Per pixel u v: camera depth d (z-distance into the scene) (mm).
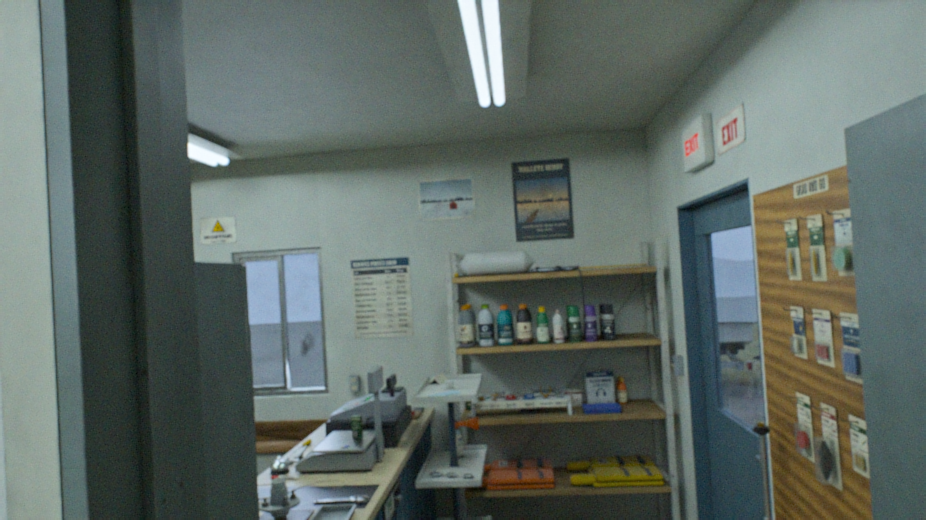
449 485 2862
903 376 1200
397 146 3956
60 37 324
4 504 330
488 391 3907
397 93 2826
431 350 3945
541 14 2049
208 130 3281
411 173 3976
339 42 2185
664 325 3410
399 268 3970
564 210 3878
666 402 3402
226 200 4089
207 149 3455
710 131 2573
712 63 2530
